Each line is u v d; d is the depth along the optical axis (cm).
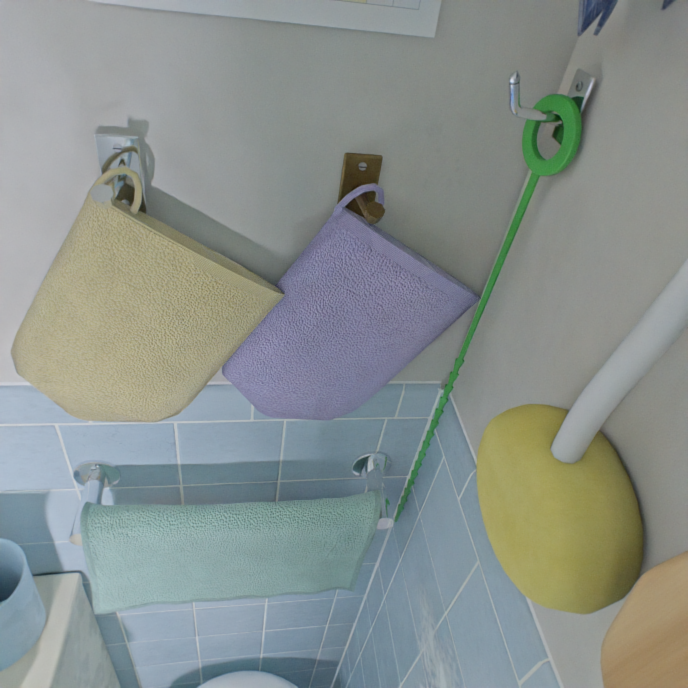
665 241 27.2
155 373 45.4
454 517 52.0
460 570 50.4
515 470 30.5
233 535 54.4
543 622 37.5
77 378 44.9
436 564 56.4
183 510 53.5
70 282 38.7
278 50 33.2
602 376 25.0
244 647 94.8
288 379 48.0
